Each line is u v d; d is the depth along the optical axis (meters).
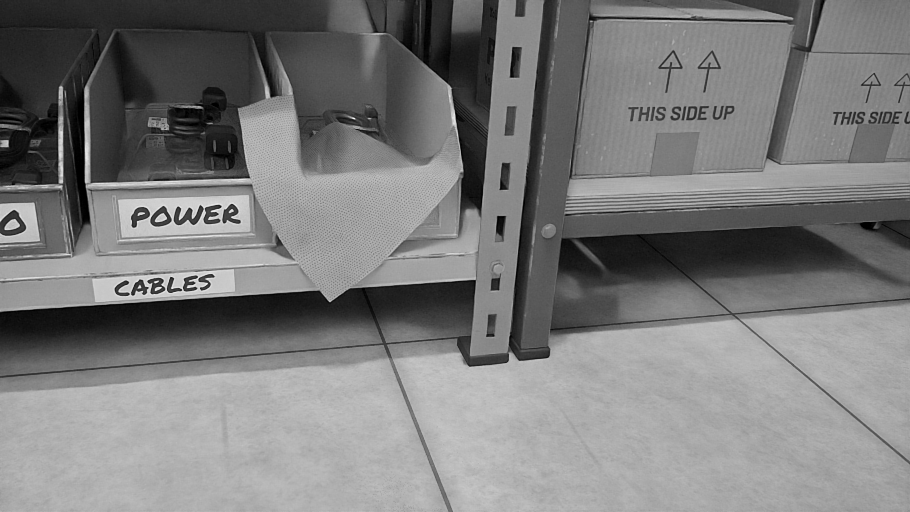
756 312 0.952
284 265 0.717
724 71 0.811
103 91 0.791
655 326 0.906
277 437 0.687
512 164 0.731
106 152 0.788
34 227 0.678
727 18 0.792
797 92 0.869
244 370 0.776
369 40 1.026
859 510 0.649
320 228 0.715
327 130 0.857
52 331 0.818
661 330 0.898
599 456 0.691
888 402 0.794
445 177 0.748
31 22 0.992
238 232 0.727
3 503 0.598
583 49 0.707
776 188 0.832
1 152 0.734
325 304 0.905
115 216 0.691
